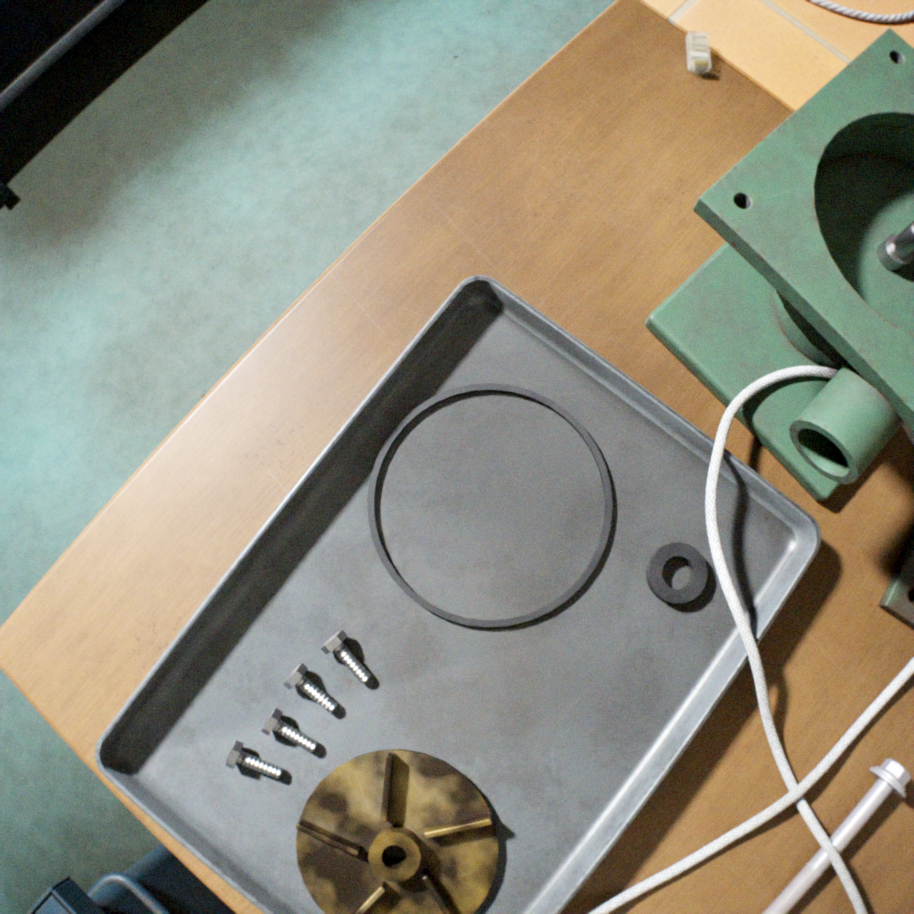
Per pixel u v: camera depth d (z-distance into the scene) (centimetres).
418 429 36.1
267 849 32.4
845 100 28.4
